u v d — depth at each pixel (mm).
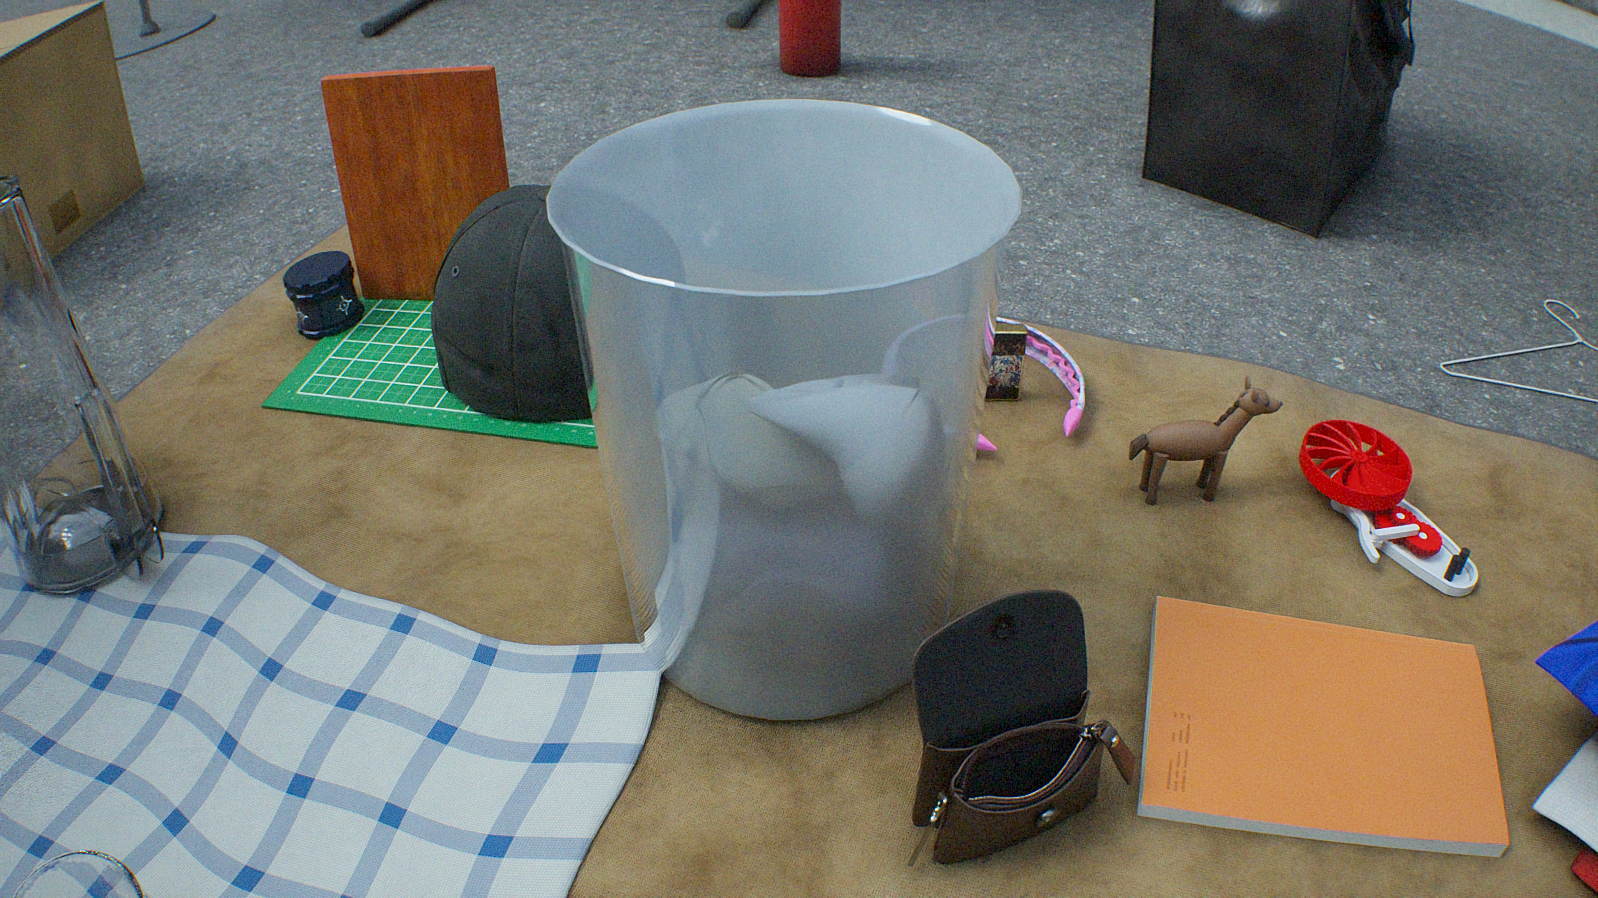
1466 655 564
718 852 505
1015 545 670
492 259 729
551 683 585
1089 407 784
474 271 731
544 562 663
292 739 548
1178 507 695
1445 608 611
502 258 729
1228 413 667
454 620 625
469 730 560
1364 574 639
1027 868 493
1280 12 911
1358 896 461
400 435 767
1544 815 467
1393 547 646
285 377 833
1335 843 488
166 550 666
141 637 604
